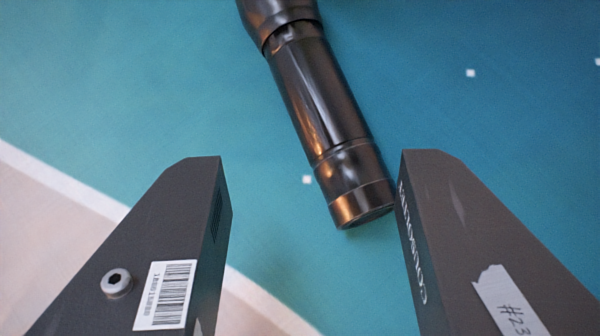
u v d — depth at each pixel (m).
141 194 0.185
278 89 0.179
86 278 0.100
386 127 0.187
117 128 0.195
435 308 0.097
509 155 0.180
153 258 0.103
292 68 0.169
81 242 0.180
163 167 0.188
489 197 0.112
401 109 0.189
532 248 0.100
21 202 0.187
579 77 0.188
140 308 0.093
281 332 0.164
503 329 0.086
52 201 0.187
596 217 0.170
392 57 0.197
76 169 0.190
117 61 0.206
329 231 0.175
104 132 0.195
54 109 0.200
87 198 0.186
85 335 0.090
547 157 0.178
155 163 0.189
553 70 0.190
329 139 0.159
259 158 0.186
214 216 0.117
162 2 0.215
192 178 0.122
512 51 0.194
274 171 0.184
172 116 0.195
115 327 0.090
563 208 0.172
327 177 0.160
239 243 0.176
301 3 0.176
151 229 0.109
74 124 0.197
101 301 0.095
